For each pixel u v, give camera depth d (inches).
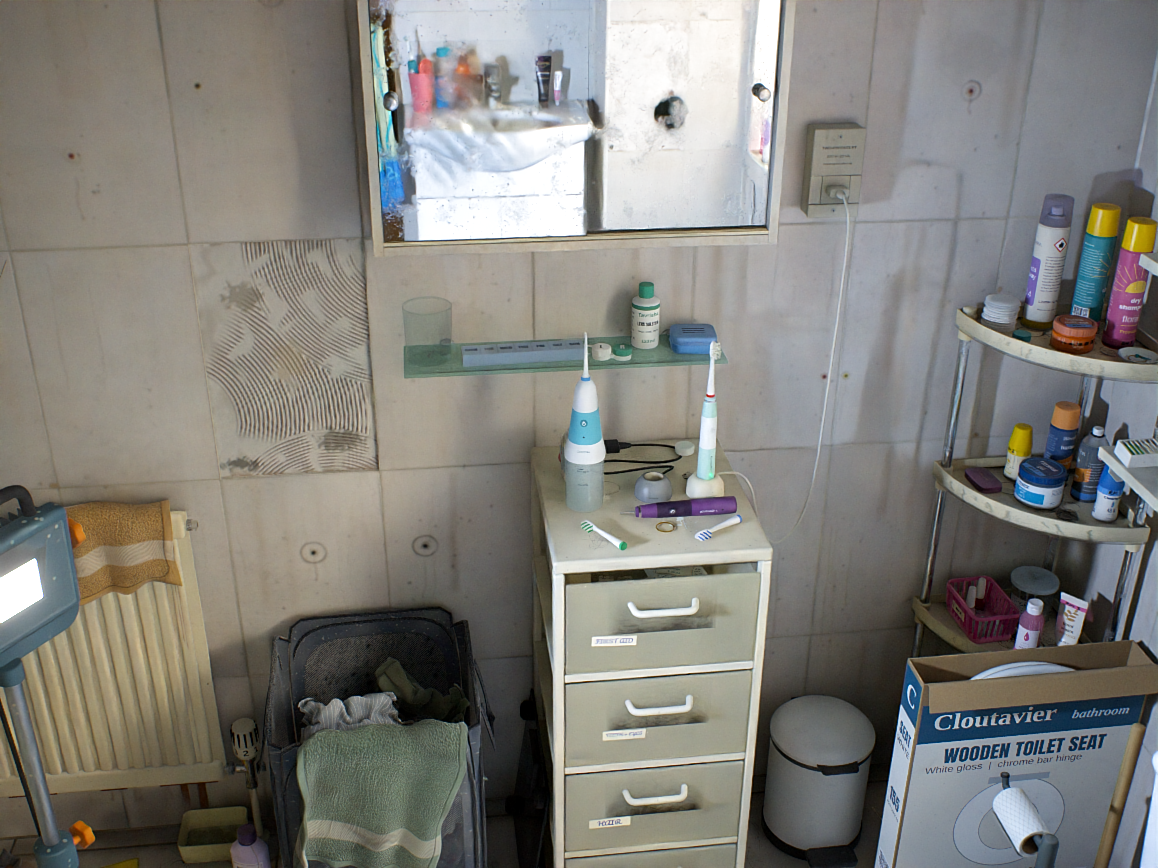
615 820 82.83
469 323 82.39
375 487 86.91
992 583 95.03
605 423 87.07
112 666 88.18
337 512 87.40
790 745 92.07
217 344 81.13
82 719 89.63
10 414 80.97
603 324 83.70
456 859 84.03
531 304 82.37
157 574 84.55
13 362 79.43
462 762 78.80
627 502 79.59
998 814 78.66
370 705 84.68
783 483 91.20
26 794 61.47
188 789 96.59
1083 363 78.38
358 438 85.46
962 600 92.56
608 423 87.10
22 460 82.52
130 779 92.40
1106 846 85.41
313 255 79.35
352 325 81.78
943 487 90.82
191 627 87.59
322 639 90.52
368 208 78.07
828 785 91.79
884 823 89.67
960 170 82.12
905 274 84.98
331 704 82.81
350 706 84.14
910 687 83.38
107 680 88.35
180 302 79.15
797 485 91.44
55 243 76.42
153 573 84.39
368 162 71.03
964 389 89.68
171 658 88.20
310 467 85.96
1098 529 82.75
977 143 81.43
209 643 90.85
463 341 82.91
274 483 85.75
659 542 75.34
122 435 82.68
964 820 87.24
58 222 75.87
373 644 91.49
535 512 87.59
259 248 78.68
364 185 77.38
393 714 85.97
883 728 103.26
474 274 80.92
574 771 80.62
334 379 83.26
